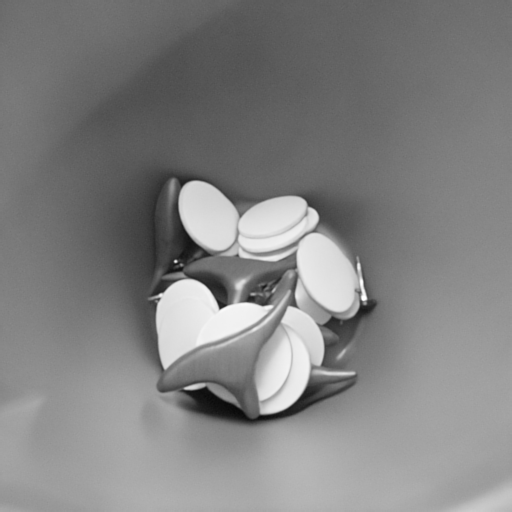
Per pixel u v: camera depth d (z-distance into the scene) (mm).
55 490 109
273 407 299
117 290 338
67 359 222
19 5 217
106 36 258
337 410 271
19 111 235
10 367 171
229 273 344
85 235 302
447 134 263
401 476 118
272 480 145
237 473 157
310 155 371
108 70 272
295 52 298
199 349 275
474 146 246
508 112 220
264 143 373
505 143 224
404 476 118
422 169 292
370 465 139
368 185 350
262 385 294
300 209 386
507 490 95
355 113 316
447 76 249
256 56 304
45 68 241
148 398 266
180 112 328
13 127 233
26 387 168
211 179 397
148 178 351
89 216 305
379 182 338
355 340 372
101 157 302
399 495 107
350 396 287
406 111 284
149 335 365
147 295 386
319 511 108
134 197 348
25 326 207
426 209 297
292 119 347
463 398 160
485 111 234
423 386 206
